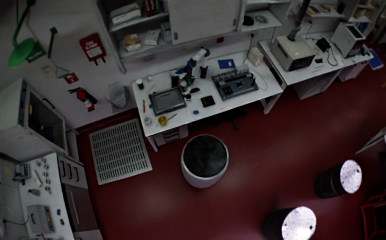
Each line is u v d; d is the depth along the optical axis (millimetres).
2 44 1232
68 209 1890
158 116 2405
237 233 2478
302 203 2586
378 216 2234
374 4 1911
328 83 3089
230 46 2629
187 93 2523
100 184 2796
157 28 1957
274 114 3206
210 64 2703
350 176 2018
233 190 2741
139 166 2913
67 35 1602
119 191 2759
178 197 2724
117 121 3217
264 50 2619
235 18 1778
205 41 2294
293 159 2883
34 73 1772
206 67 2513
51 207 1800
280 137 3041
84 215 2197
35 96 1936
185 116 2398
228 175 2834
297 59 2232
